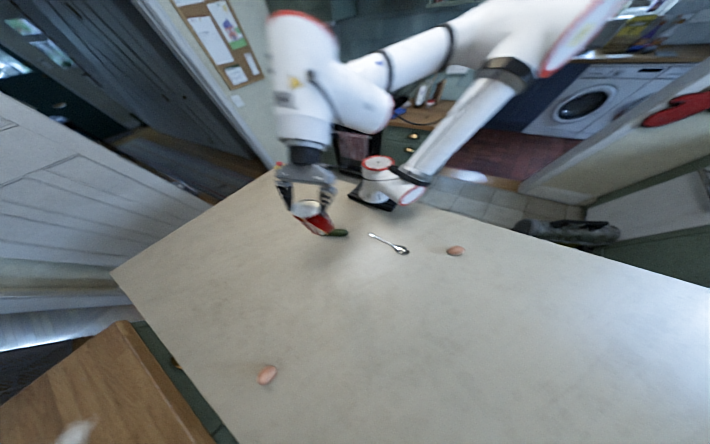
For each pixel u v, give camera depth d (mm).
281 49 169
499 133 2485
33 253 921
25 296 981
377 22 1160
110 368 489
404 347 450
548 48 261
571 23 235
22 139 755
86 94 3568
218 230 770
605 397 364
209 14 998
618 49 1626
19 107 719
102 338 541
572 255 547
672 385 365
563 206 1629
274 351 474
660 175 1161
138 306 593
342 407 395
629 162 1194
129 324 587
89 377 481
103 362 500
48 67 3127
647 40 1627
